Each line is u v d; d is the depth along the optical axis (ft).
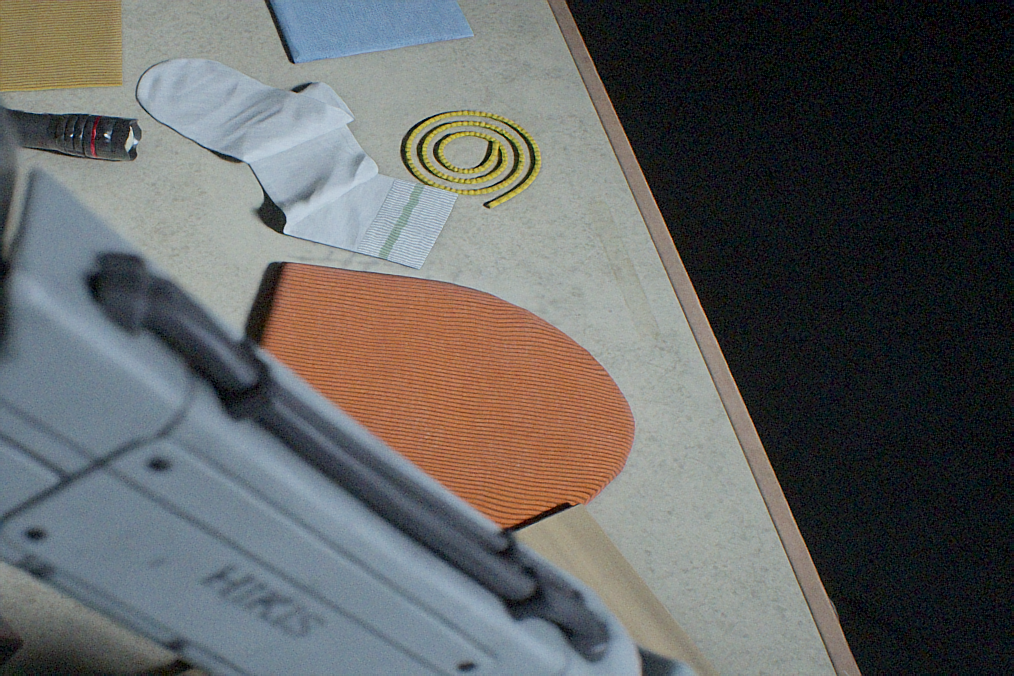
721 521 2.274
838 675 2.130
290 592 0.721
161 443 0.628
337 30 2.887
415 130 2.735
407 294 2.502
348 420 0.794
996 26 6.725
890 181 6.210
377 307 2.483
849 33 6.717
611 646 0.867
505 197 2.639
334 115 2.706
